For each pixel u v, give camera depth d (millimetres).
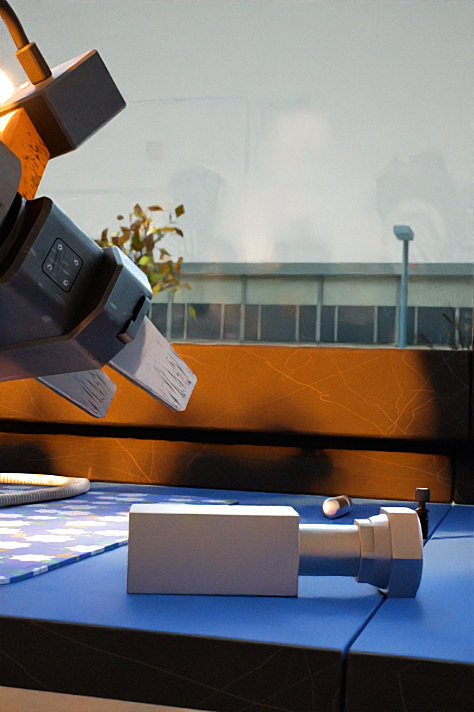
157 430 821
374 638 329
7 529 529
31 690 353
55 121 516
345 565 396
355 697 308
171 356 549
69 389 583
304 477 788
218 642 320
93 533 526
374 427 754
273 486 794
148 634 326
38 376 539
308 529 399
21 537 503
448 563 485
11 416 830
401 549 390
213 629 333
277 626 341
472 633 341
